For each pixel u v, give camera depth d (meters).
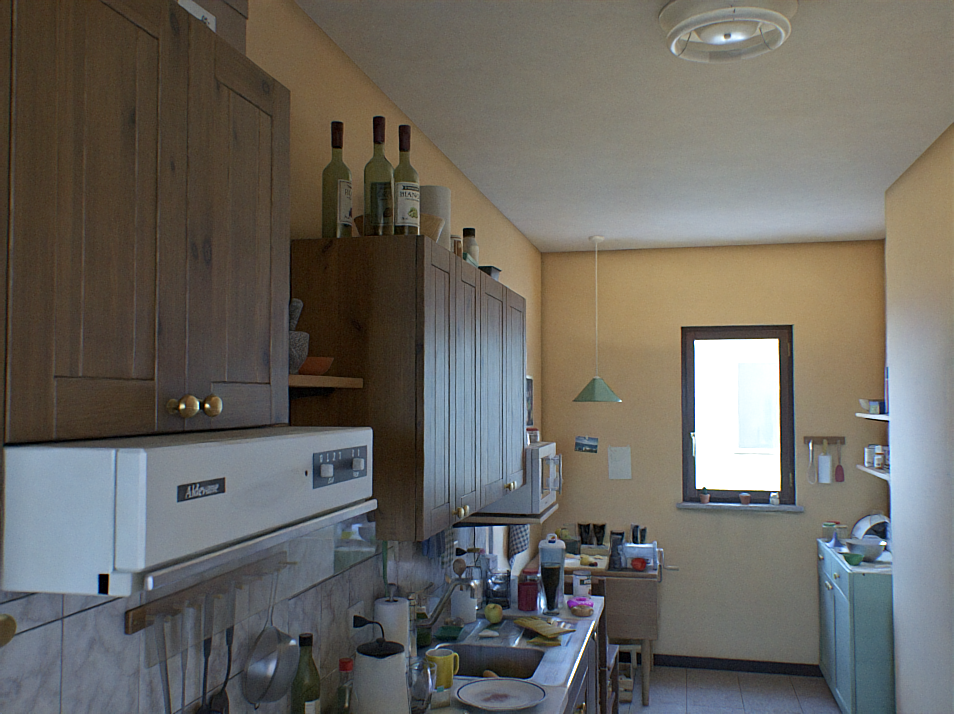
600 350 5.960
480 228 4.252
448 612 3.472
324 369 2.010
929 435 3.555
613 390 5.930
